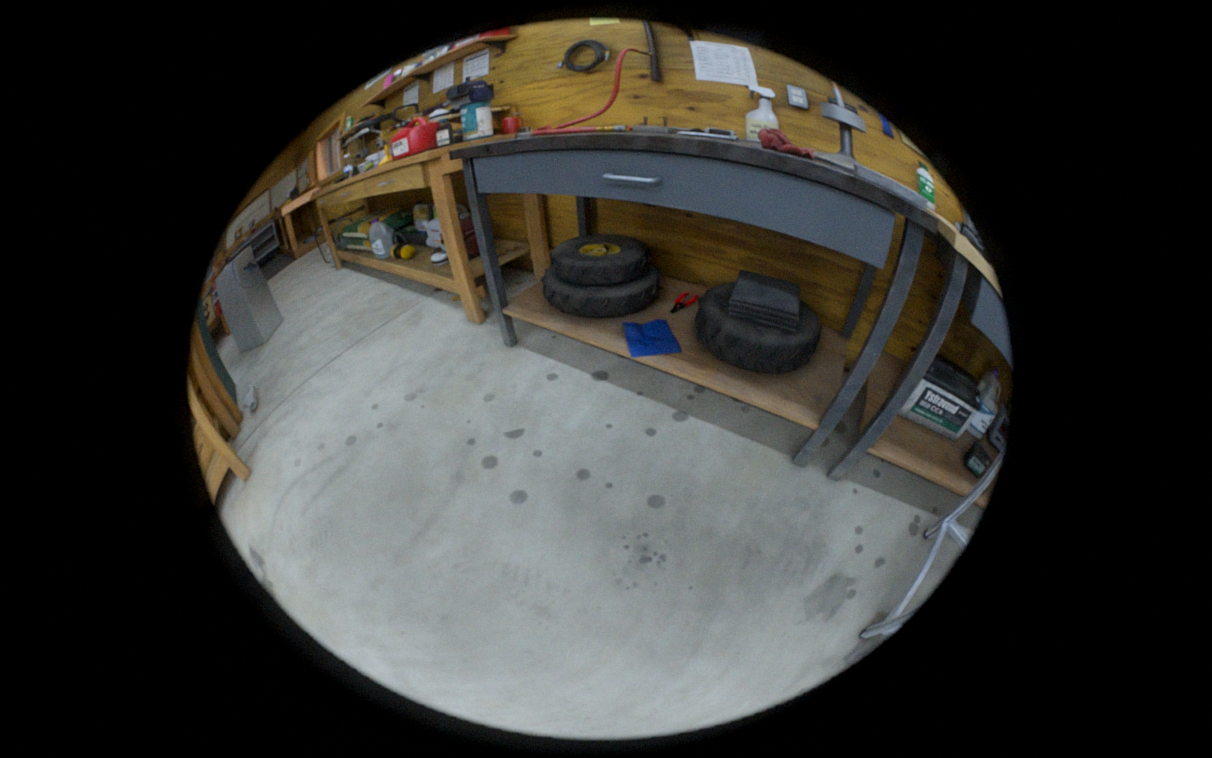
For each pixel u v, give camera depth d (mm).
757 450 1015
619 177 629
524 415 1160
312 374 1377
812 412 864
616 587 735
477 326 1558
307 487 910
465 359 1387
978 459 543
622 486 955
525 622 658
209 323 1580
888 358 1017
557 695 479
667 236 1347
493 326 1550
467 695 435
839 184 407
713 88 747
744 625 614
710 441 1053
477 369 1339
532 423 1134
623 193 691
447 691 431
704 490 929
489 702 426
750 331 900
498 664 550
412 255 1801
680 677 514
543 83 1002
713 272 1347
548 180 761
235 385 1362
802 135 731
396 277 2089
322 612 539
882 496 821
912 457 703
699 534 831
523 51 831
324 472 968
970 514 589
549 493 945
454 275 1410
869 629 436
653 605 691
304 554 702
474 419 1152
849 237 481
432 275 1597
